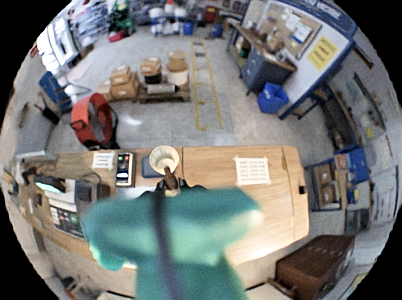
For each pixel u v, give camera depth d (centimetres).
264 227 60.1
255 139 188.3
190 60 236.8
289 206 66.1
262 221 61.1
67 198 38.5
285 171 73.6
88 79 187.6
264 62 147.3
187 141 170.4
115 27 236.1
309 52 105.1
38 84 62.9
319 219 159.3
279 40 150.0
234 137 183.3
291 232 60.4
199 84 210.5
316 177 163.0
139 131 164.9
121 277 93.7
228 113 196.7
